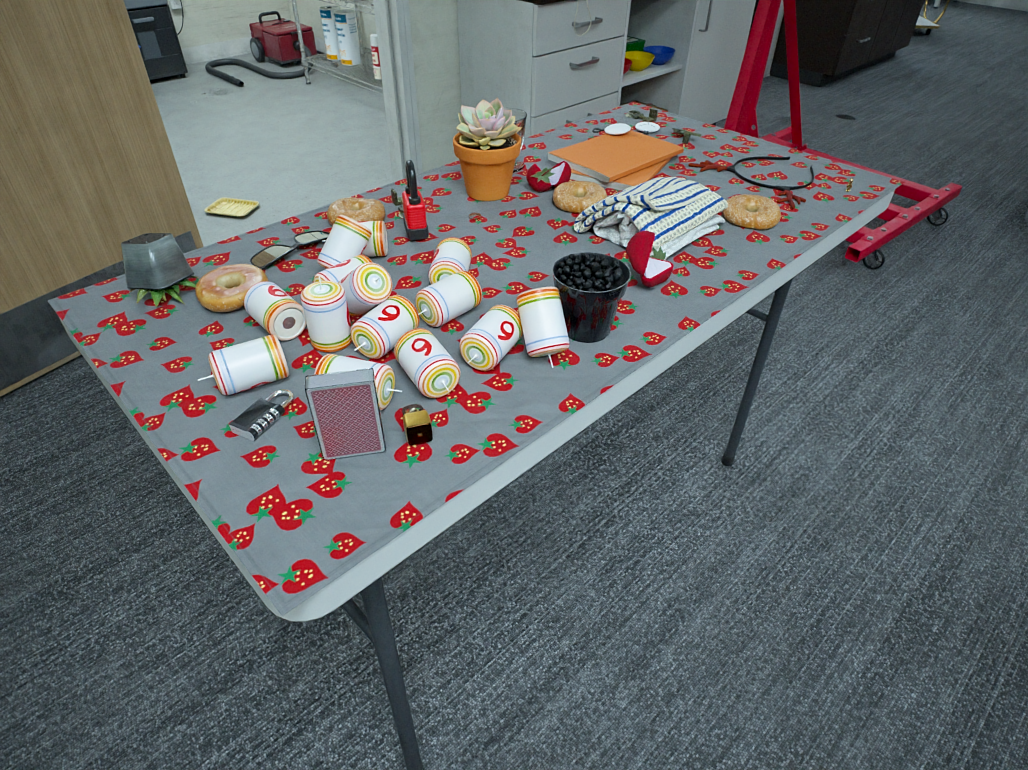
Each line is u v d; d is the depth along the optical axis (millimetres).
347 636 1265
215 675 1203
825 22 3953
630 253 838
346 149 3229
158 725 1133
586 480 1579
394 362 742
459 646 1252
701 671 1218
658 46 2961
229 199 2743
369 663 1224
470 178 1047
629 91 3206
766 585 1361
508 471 645
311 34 4349
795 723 1147
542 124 2465
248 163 3082
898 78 4332
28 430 1691
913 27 4603
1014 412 1782
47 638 1253
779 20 4090
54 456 1621
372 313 731
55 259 1762
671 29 2904
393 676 822
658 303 841
